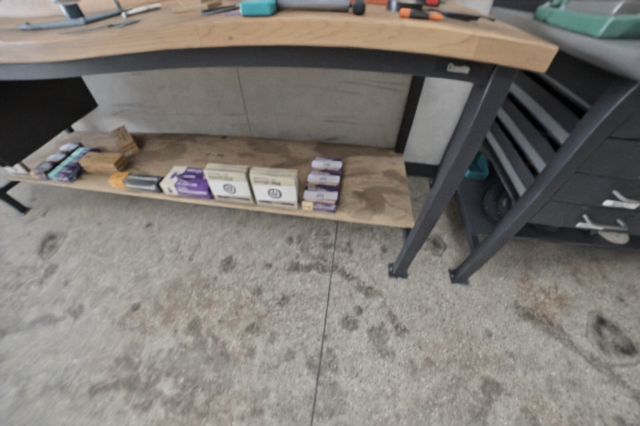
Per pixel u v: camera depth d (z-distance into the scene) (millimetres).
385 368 769
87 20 539
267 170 897
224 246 1106
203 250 1090
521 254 1049
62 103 1070
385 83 1056
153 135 1398
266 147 1278
